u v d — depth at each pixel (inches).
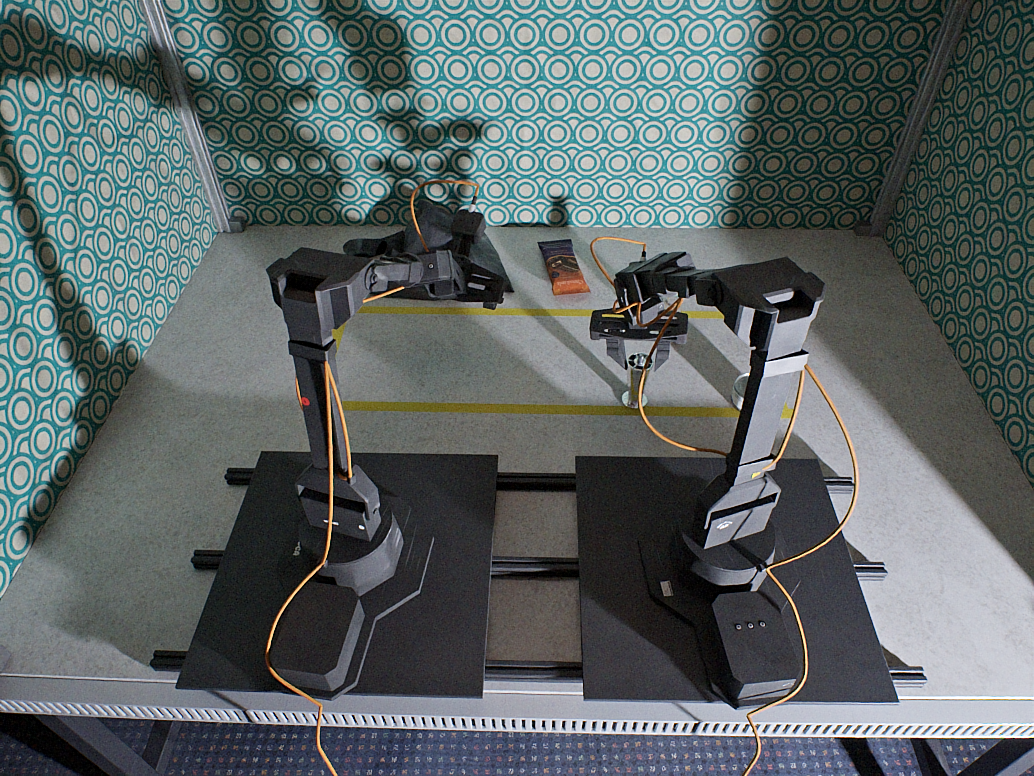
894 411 48.07
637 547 39.50
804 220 63.77
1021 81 44.56
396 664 34.86
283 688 33.68
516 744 60.50
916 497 42.93
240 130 59.28
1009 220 45.81
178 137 57.48
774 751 59.79
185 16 53.02
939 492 43.17
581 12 52.20
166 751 52.85
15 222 39.50
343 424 31.24
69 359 44.39
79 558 40.46
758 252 61.76
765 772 58.61
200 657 35.16
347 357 52.56
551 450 45.95
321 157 60.82
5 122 38.54
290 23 53.24
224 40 54.20
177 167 57.43
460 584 37.98
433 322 55.36
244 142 60.02
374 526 36.33
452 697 33.79
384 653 35.27
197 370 51.73
